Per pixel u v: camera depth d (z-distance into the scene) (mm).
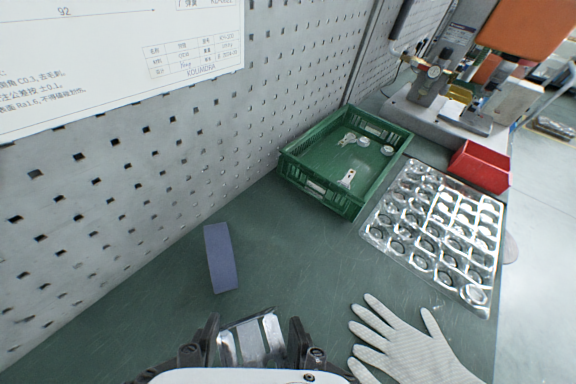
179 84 288
